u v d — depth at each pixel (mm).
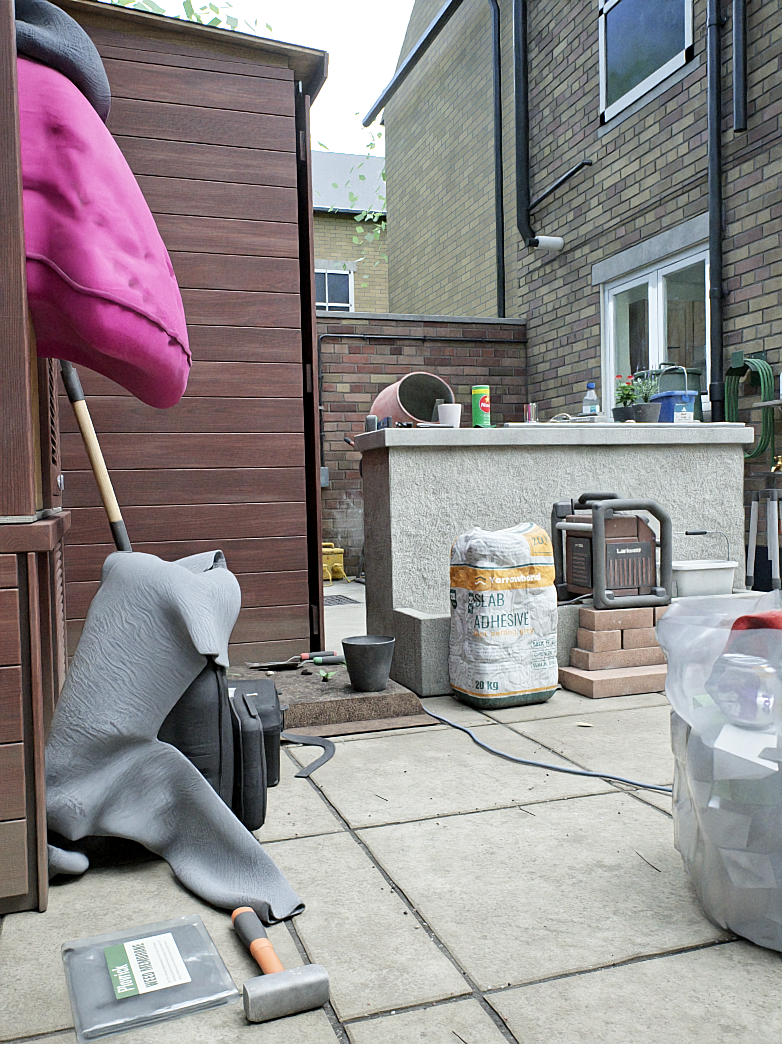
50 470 2157
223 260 3062
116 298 1440
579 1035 1078
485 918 1374
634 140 5962
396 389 5958
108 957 1243
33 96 1544
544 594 2695
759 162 4882
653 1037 1071
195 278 3034
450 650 2773
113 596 1607
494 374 7420
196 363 3041
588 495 3138
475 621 2634
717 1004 1136
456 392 7318
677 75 5518
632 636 2940
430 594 3134
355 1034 1086
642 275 5971
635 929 1326
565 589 3188
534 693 2689
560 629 2987
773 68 4765
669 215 5633
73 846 1606
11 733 1409
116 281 1456
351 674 2633
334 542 7029
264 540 3126
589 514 3099
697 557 3469
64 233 1495
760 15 4848
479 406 3451
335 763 2174
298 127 3235
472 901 1430
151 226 1638
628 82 6007
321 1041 1075
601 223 6365
